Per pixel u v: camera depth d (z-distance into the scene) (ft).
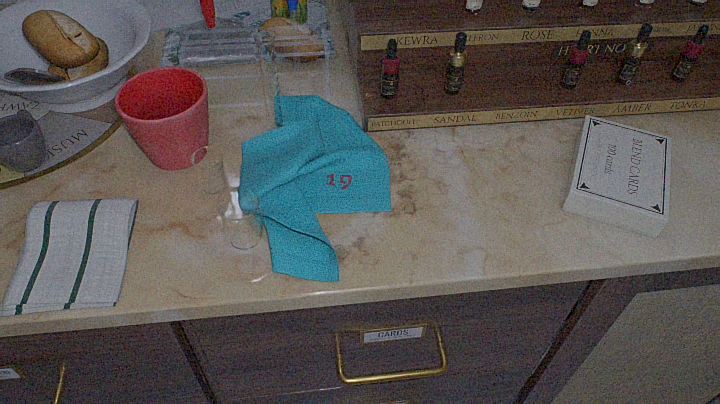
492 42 2.505
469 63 2.582
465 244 2.032
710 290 2.386
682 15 2.572
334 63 2.793
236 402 2.600
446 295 2.076
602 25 2.511
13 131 2.220
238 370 2.339
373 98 2.449
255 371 2.368
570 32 2.516
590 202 2.071
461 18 2.494
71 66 2.303
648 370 3.057
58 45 2.263
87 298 1.821
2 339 1.919
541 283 2.014
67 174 2.224
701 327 2.689
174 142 2.098
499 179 2.264
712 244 2.059
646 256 2.014
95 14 2.676
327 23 3.046
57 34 2.274
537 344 2.532
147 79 2.200
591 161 2.184
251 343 2.169
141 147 2.175
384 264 1.963
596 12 2.566
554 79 2.582
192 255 1.969
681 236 2.082
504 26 2.458
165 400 2.482
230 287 1.882
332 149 2.347
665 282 2.229
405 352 2.413
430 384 2.735
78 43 2.300
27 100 2.535
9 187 2.166
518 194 2.209
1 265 1.918
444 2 2.590
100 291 1.843
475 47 2.517
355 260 1.972
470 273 1.945
